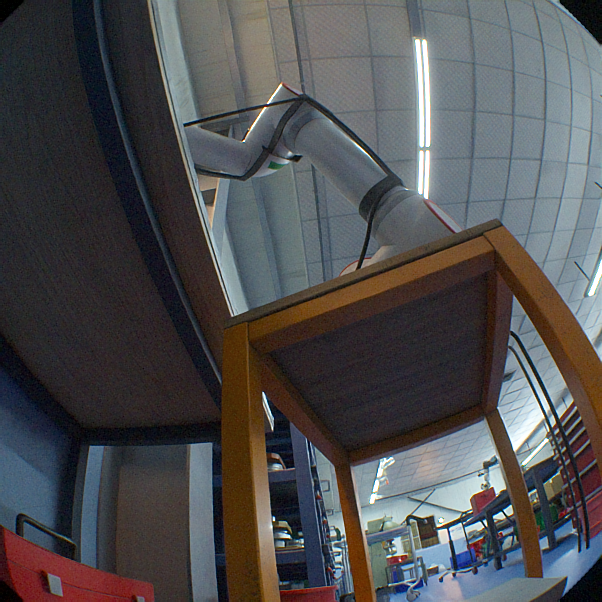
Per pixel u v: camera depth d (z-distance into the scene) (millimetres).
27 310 522
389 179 574
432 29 2567
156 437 773
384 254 572
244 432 308
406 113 3259
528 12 2082
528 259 303
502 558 2795
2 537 173
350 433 622
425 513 12031
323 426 571
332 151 626
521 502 446
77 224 434
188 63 2856
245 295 4876
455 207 4072
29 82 277
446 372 525
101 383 672
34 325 547
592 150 3384
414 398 565
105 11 245
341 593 9624
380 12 2472
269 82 3173
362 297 364
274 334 383
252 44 2863
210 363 606
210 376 629
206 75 3037
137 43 289
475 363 521
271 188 4011
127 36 279
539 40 2368
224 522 252
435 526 11508
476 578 2255
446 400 588
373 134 3411
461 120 3300
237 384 349
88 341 587
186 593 682
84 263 478
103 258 477
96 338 584
